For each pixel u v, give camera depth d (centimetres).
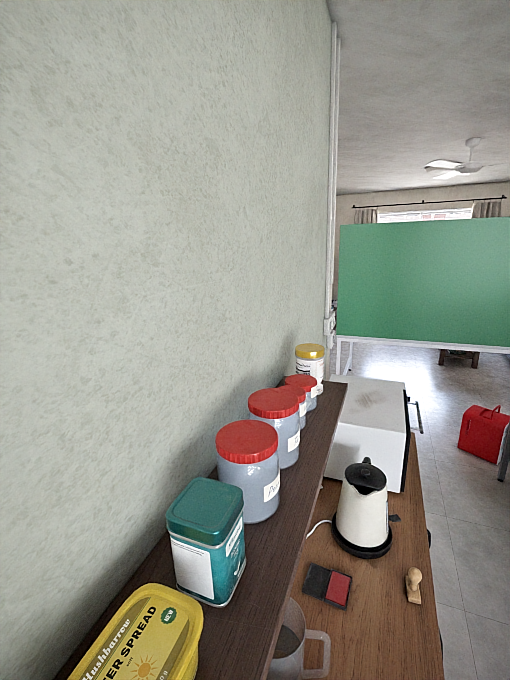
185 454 53.2
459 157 377.5
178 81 44.3
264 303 82.8
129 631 31.1
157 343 44.4
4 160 25.2
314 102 115.7
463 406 340.7
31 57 26.4
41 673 31.4
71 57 29.7
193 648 29.8
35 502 29.7
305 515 51.2
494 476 240.6
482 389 376.1
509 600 158.3
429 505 217.3
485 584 166.3
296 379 83.7
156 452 46.0
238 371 70.8
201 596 39.1
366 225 273.3
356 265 285.1
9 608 28.1
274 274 88.5
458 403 347.2
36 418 29.3
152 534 46.5
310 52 105.9
